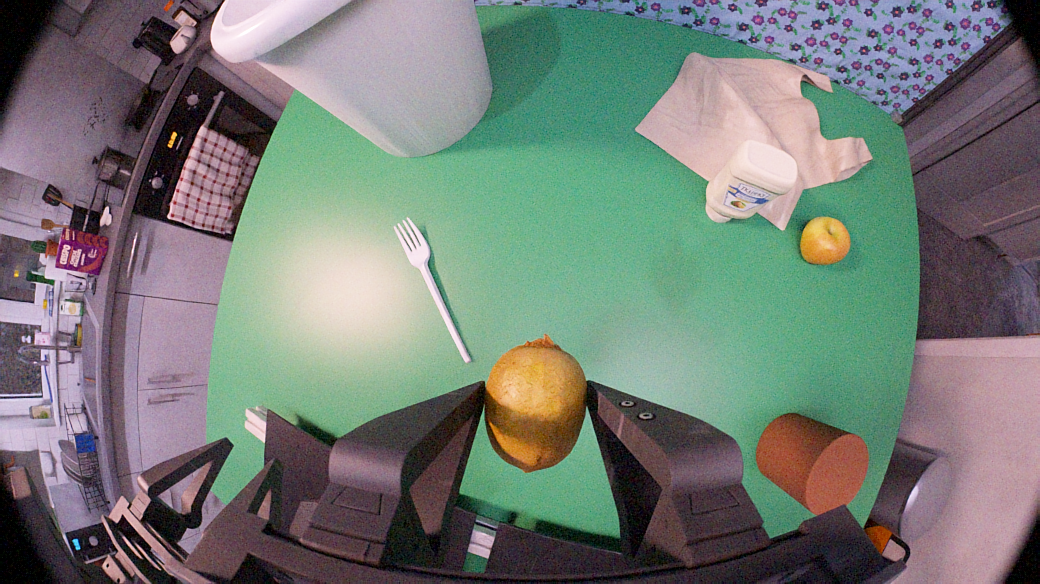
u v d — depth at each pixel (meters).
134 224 0.658
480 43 0.365
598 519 0.377
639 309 0.403
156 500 0.099
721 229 0.398
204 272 1.028
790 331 0.367
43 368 0.437
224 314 0.514
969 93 0.377
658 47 0.442
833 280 0.362
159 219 0.743
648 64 0.440
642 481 0.094
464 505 0.405
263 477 0.140
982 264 0.842
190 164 0.776
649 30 0.448
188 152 0.788
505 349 0.422
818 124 0.373
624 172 0.426
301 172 0.516
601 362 0.403
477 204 0.451
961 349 0.506
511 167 0.450
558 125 0.448
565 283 0.421
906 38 0.203
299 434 0.406
